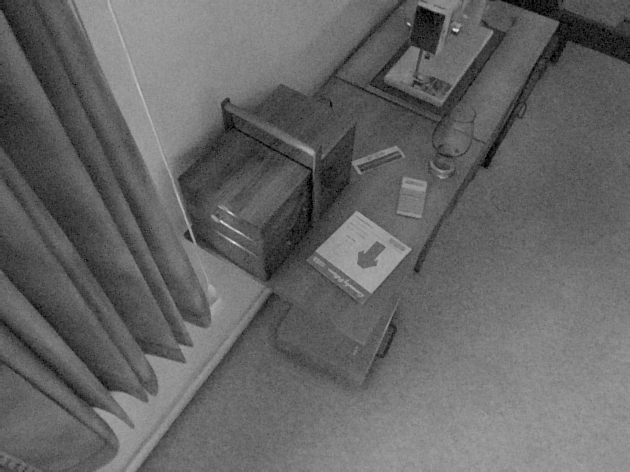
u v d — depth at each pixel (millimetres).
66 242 507
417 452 1540
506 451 1552
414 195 1118
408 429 1576
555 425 1601
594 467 1536
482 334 1762
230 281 1449
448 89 1288
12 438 618
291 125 962
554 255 1956
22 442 638
